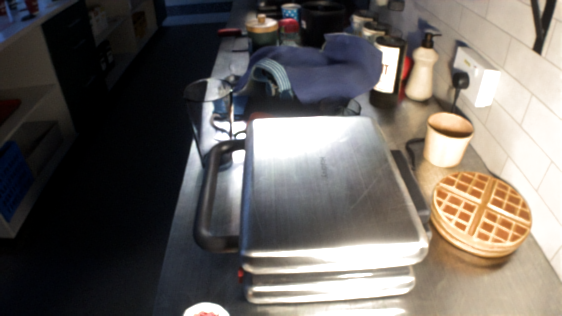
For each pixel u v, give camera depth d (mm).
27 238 1693
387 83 816
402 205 442
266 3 1714
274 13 1518
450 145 648
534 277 470
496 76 620
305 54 904
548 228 495
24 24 1688
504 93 609
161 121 2587
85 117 2359
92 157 2256
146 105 2790
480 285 470
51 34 1901
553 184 485
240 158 723
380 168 501
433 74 917
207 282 496
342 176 490
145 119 2618
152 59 3574
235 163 711
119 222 1800
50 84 2021
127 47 3419
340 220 426
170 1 4788
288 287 438
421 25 966
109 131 2503
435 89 912
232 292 483
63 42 2042
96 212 1856
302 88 751
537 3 447
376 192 463
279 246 399
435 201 558
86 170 2148
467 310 441
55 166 1999
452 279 483
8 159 1650
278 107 837
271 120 607
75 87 2216
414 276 447
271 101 854
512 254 508
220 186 658
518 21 544
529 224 506
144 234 1737
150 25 4050
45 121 2133
